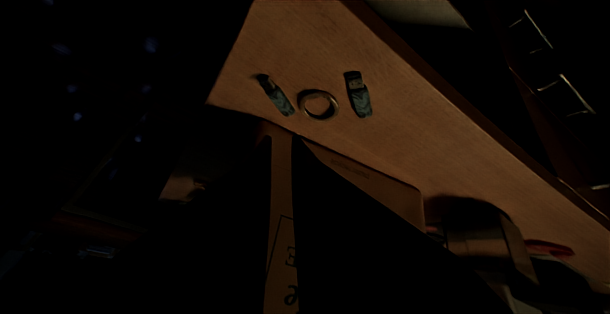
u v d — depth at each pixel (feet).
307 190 0.211
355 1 0.601
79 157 10.137
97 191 14.082
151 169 8.859
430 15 1.705
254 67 0.751
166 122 6.813
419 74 0.671
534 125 1.278
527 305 1.780
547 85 1.793
